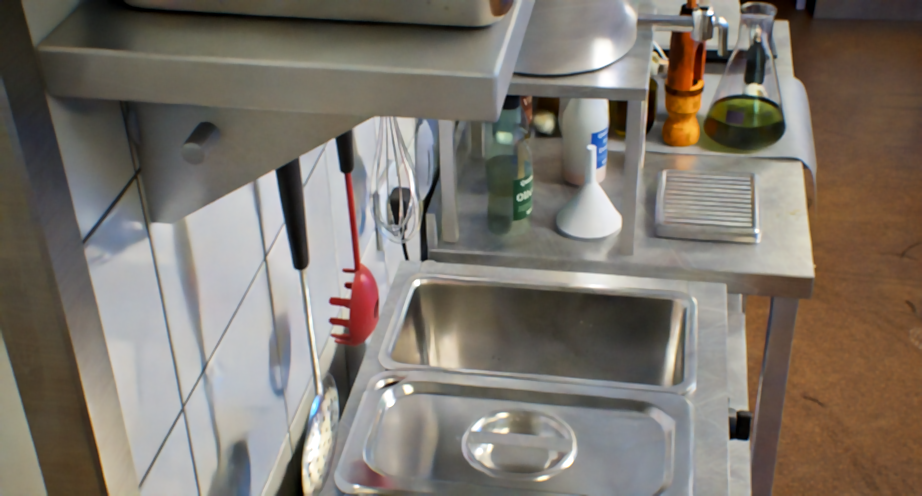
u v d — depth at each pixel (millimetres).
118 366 815
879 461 2704
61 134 719
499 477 1142
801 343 3043
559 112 2049
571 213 1808
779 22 2423
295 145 795
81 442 786
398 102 665
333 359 1353
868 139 3874
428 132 1374
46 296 724
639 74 1652
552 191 1922
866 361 2983
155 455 892
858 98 4102
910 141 3856
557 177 1957
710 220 1809
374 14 690
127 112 802
